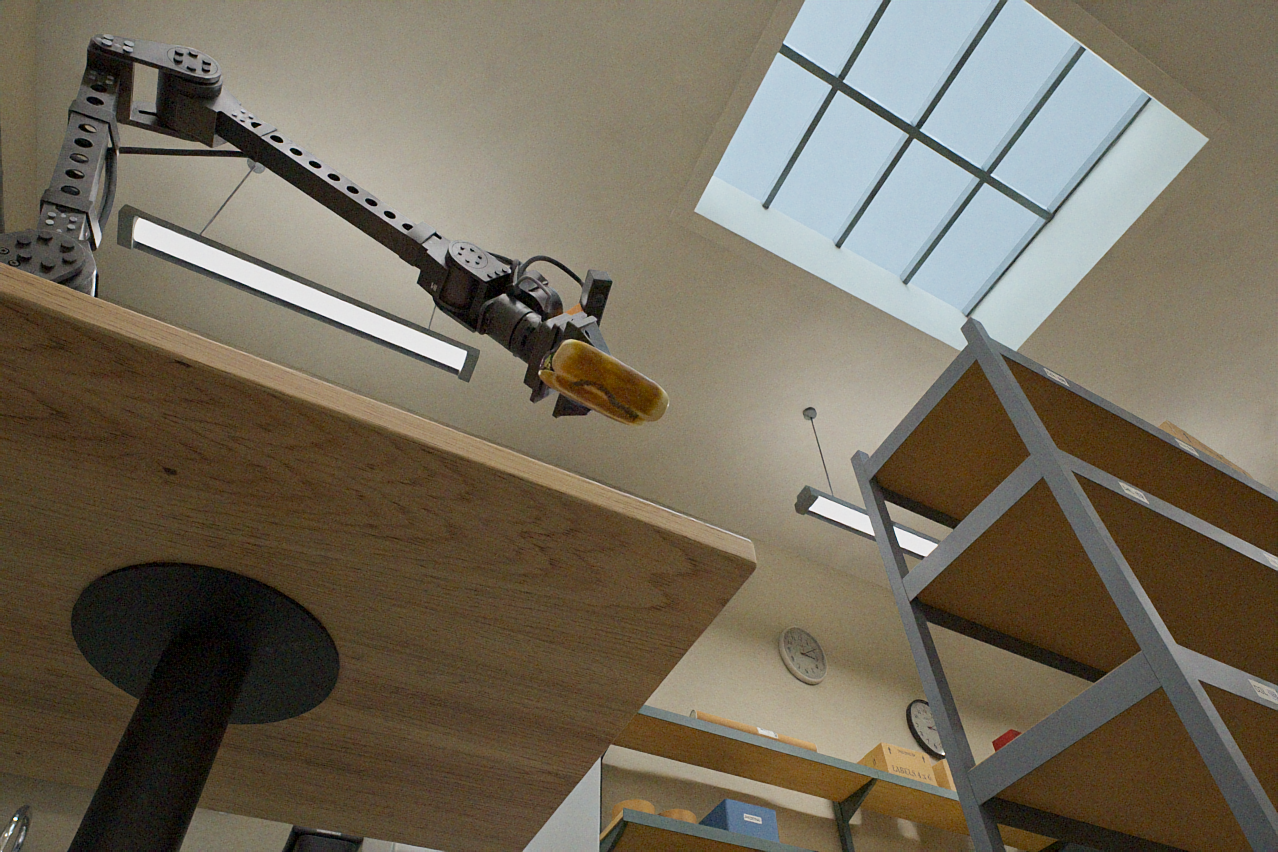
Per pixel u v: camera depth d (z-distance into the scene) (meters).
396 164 3.073
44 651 0.663
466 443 0.554
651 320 3.566
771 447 4.087
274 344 3.580
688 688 3.547
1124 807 1.463
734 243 3.303
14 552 0.586
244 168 3.065
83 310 0.471
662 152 3.077
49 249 0.642
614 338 3.621
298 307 2.713
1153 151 3.327
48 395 0.497
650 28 2.794
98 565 0.599
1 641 0.653
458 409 3.855
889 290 3.772
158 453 0.531
